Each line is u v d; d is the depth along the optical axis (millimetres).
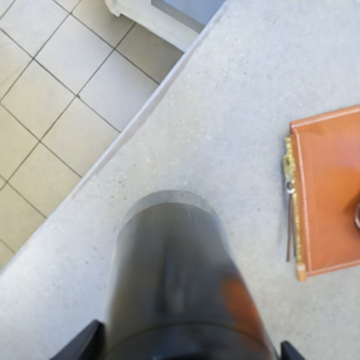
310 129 166
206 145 177
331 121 167
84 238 178
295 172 164
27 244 182
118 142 184
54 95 1009
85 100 995
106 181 181
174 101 183
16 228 967
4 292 178
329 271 155
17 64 1036
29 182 982
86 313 171
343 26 176
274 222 166
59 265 177
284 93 176
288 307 157
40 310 174
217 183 174
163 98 184
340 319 152
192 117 180
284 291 159
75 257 177
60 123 995
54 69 1019
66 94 1005
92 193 181
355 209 154
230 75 181
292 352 70
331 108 171
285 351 72
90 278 174
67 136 987
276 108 175
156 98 184
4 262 955
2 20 1063
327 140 162
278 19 181
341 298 154
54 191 970
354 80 171
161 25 847
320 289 156
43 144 993
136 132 183
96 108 988
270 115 175
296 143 165
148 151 181
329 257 153
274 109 175
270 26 181
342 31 175
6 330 174
